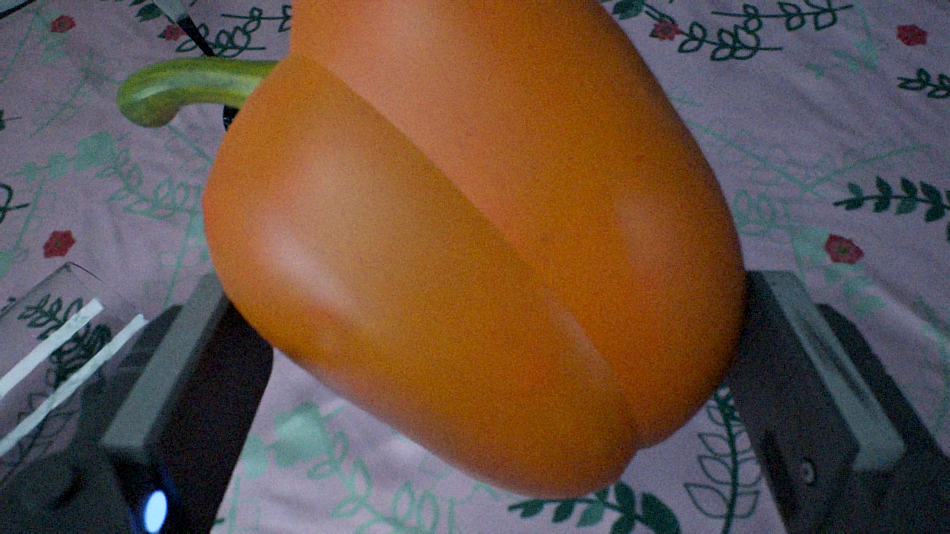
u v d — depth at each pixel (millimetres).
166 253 425
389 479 348
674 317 85
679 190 85
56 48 525
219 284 102
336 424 364
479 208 81
